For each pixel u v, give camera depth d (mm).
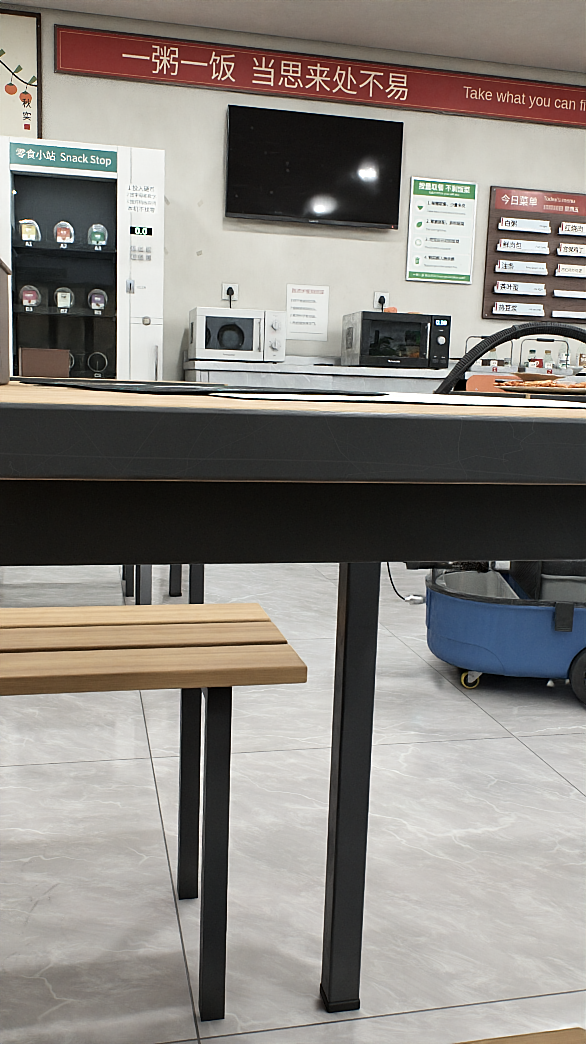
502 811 1638
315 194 4859
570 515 391
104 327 4767
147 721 2010
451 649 2251
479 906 1335
